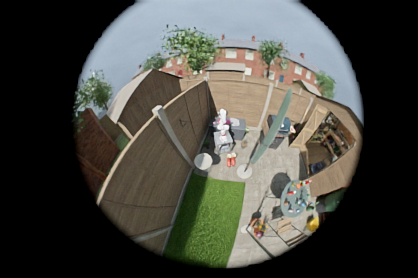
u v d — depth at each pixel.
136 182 0.416
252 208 1.055
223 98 2.495
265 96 2.106
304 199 0.462
